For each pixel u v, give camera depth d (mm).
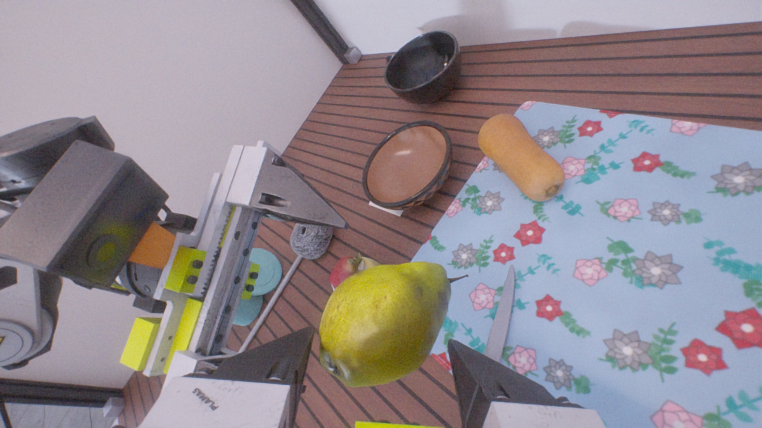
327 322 182
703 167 324
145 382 724
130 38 597
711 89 355
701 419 253
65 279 641
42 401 650
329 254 577
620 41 443
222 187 235
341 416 427
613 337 305
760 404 241
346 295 183
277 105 801
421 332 168
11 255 153
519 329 352
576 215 371
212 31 673
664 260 309
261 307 614
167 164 692
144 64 621
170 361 221
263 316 589
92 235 170
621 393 285
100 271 183
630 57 425
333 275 456
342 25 778
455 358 183
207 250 223
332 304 187
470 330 380
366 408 412
